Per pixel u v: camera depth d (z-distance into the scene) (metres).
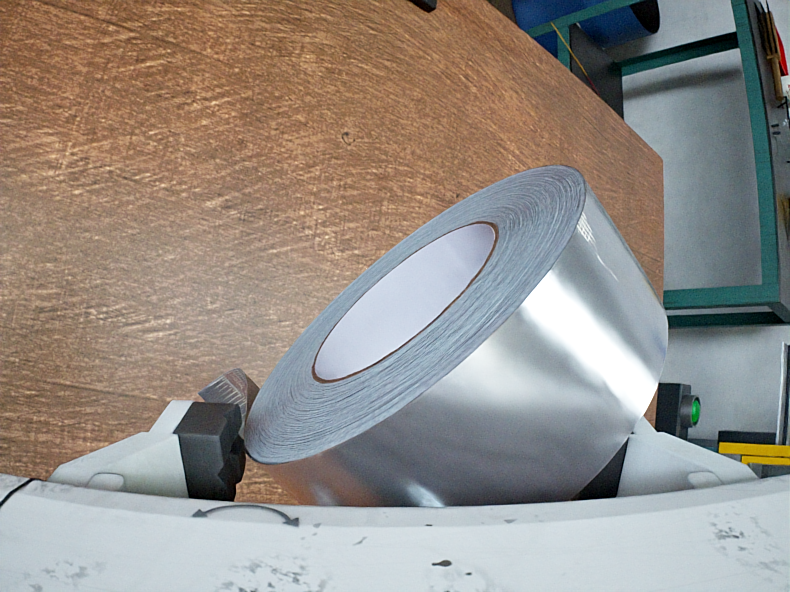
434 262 0.153
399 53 0.481
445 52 0.521
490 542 0.063
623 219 0.748
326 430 0.098
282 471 0.101
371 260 0.448
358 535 0.065
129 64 0.323
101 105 0.311
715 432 1.560
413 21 0.495
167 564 0.057
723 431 1.099
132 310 0.323
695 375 1.649
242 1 0.378
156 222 0.335
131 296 0.323
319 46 0.423
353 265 0.436
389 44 0.473
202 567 0.058
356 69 0.447
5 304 0.271
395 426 0.087
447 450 0.088
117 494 0.070
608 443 0.094
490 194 0.149
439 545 0.063
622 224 0.745
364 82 0.452
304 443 0.100
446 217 0.161
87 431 0.298
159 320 0.334
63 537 0.059
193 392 0.346
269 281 0.387
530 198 0.124
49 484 0.070
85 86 0.304
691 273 1.721
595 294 0.094
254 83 0.384
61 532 0.060
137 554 0.058
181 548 0.060
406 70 0.485
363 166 0.447
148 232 0.331
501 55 0.582
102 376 0.307
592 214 0.101
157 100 0.336
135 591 0.053
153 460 0.098
